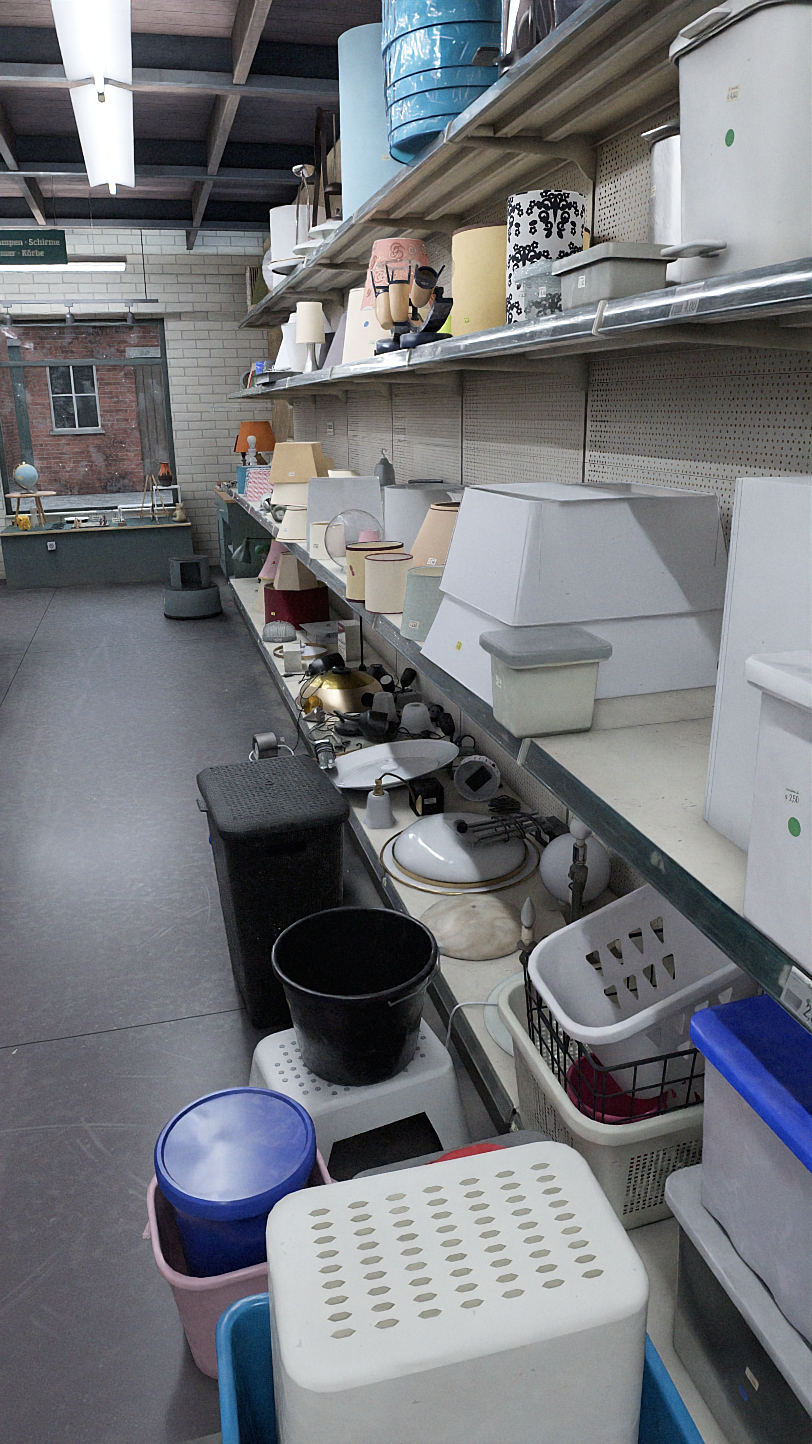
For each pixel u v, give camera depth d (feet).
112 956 8.307
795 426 5.630
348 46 9.558
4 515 27.127
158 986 7.868
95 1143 6.131
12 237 17.471
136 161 17.538
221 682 16.700
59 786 12.127
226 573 25.643
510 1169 2.616
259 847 6.685
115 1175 5.864
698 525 5.416
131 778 12.374
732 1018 3.471
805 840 2.675
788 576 3.118
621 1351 2.231
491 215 9.179
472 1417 2.169
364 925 6.069
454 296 7.169
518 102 6.198
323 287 15.287
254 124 16.787
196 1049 7.077
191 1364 4.633
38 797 11.782
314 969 6.001
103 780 12.314
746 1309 3.235
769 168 3.137
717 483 6.013
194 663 17.981
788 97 3.030
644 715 5.113
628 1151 4.393
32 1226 5.463
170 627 21.013
